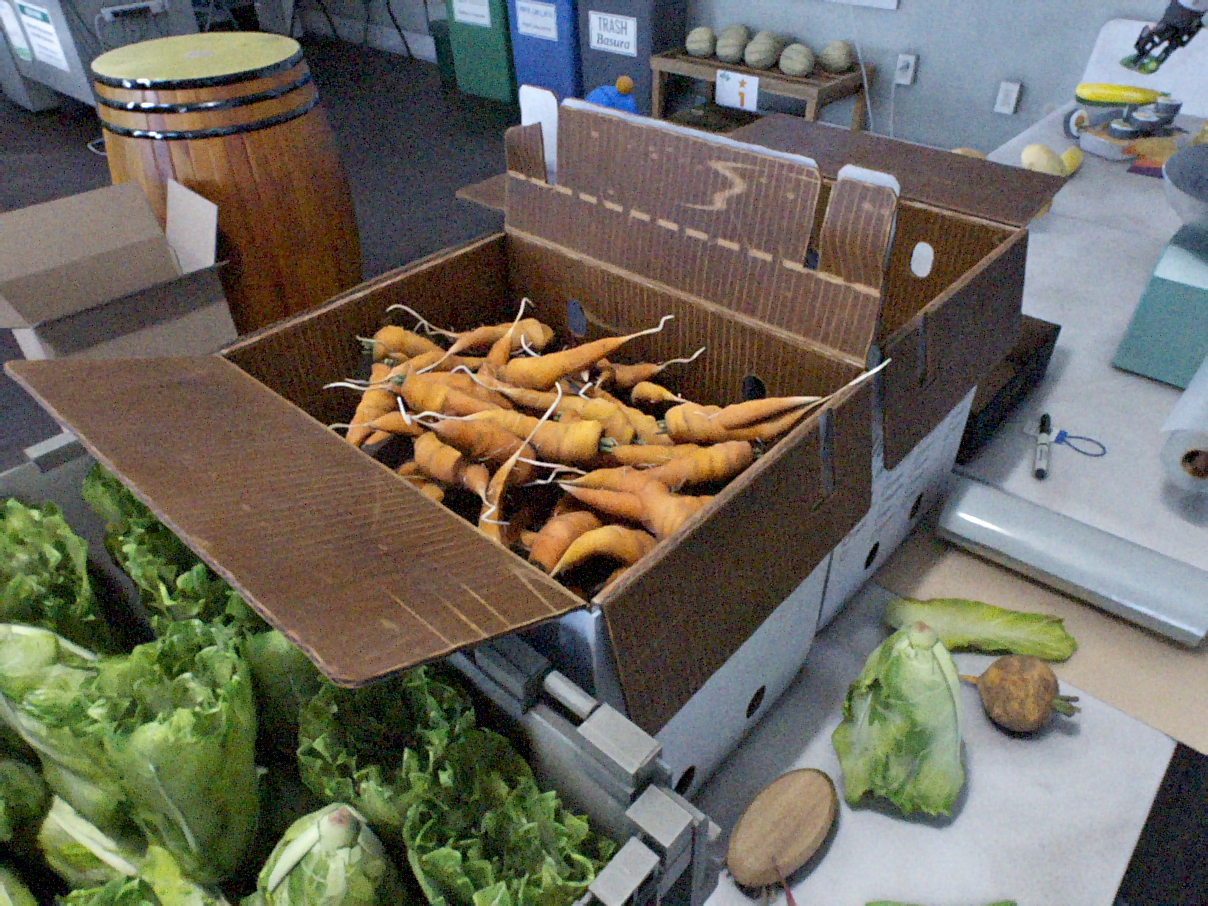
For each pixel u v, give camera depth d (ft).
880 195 1.844
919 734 2.072
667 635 1.631
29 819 2.040
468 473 1.899
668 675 1.667
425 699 1.598
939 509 3.310
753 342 2.238
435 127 15.159
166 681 1.693
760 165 2.027
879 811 2.336
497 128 15.071
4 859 2.027
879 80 12.553
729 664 2.126
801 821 2.180
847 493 2.078
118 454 1.518
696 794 2.382
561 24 14.367
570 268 2.590
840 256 1.962
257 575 1.281
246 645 1.659
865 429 2.069
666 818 1.281
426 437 2.058
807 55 12.041
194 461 1.570
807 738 2.519
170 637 1.734
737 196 2.099
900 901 2.146
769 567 1.871
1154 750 2.475
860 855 2.240
